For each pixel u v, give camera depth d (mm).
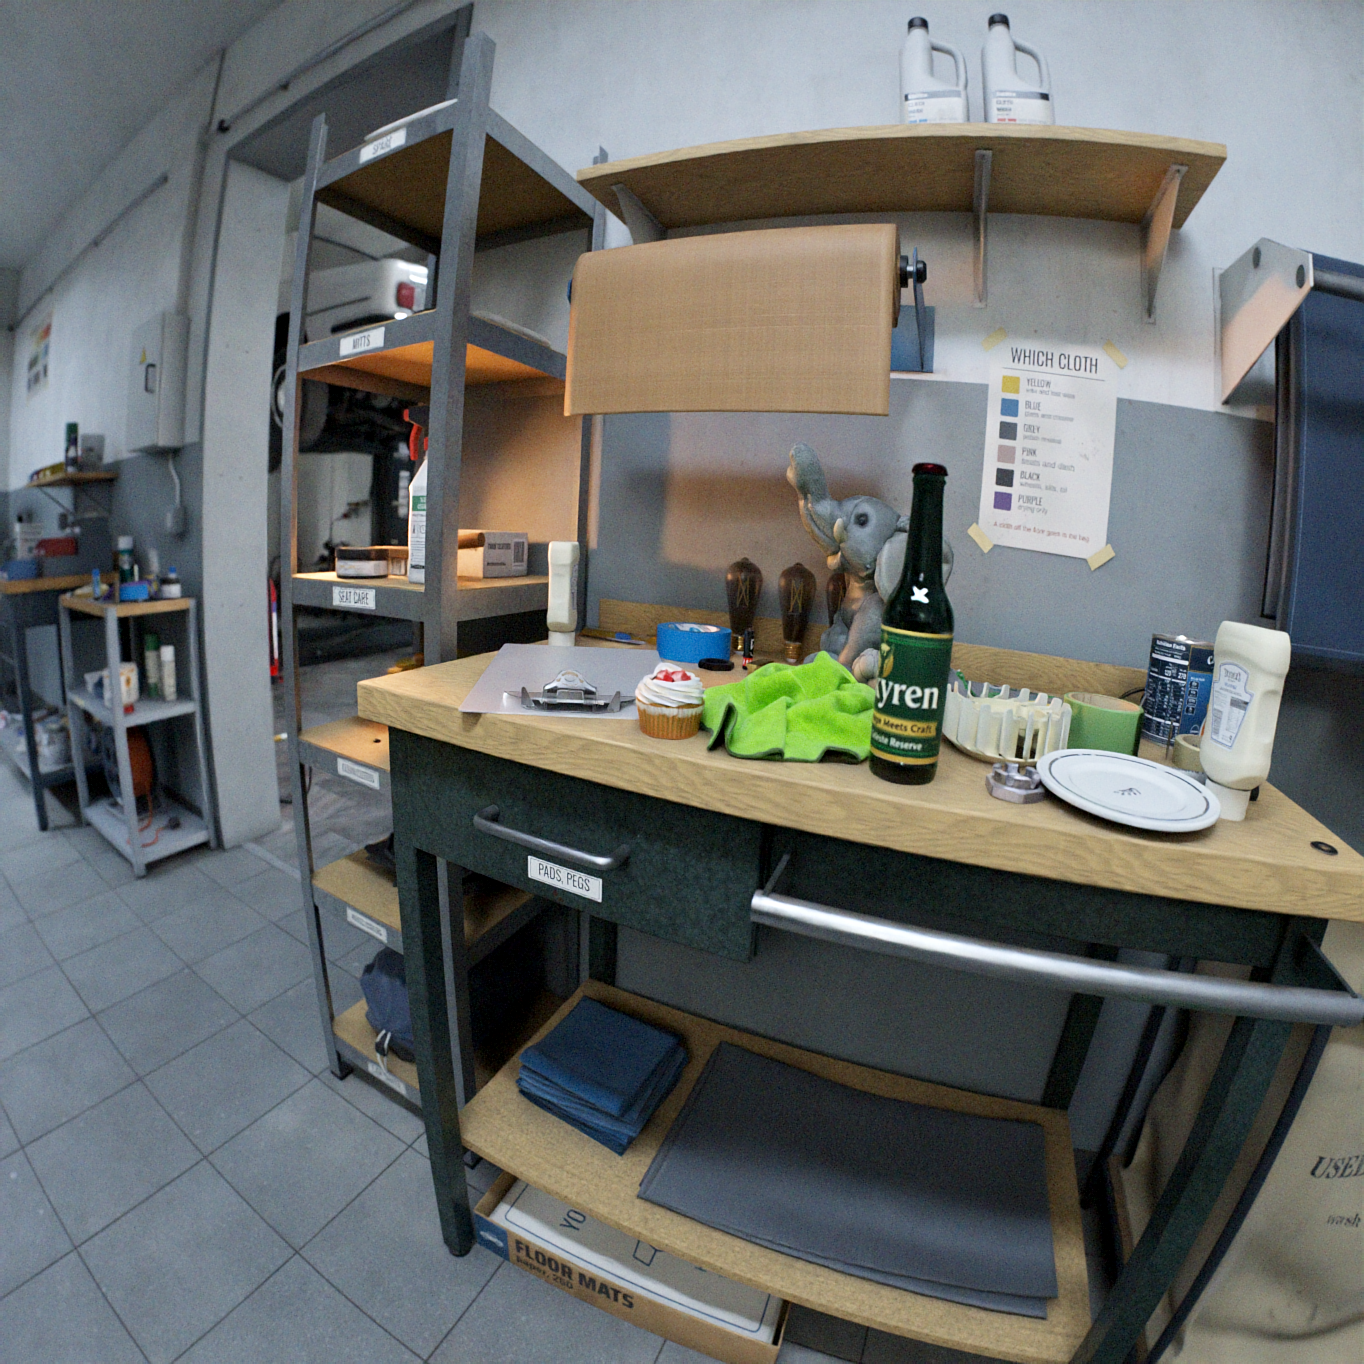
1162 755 611
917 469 485
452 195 802
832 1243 718
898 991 1106
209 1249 763
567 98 1150
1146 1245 454
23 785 2189
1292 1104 451
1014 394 907
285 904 1811
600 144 1135
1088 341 846
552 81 1158
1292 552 628
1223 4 626
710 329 777
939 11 840
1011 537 940
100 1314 582
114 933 1473
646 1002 1233
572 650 922
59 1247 646
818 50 938
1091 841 418
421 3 1275
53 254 2565
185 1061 1136
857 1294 653
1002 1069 1035
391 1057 1154
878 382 703
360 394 4421
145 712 1771
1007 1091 1034
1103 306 827
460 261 817
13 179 1972
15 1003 1098
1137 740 580
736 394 775
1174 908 424
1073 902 460
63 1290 586
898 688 497
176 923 1595
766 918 463
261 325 1936
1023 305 881
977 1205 754
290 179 1871
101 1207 749
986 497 948
